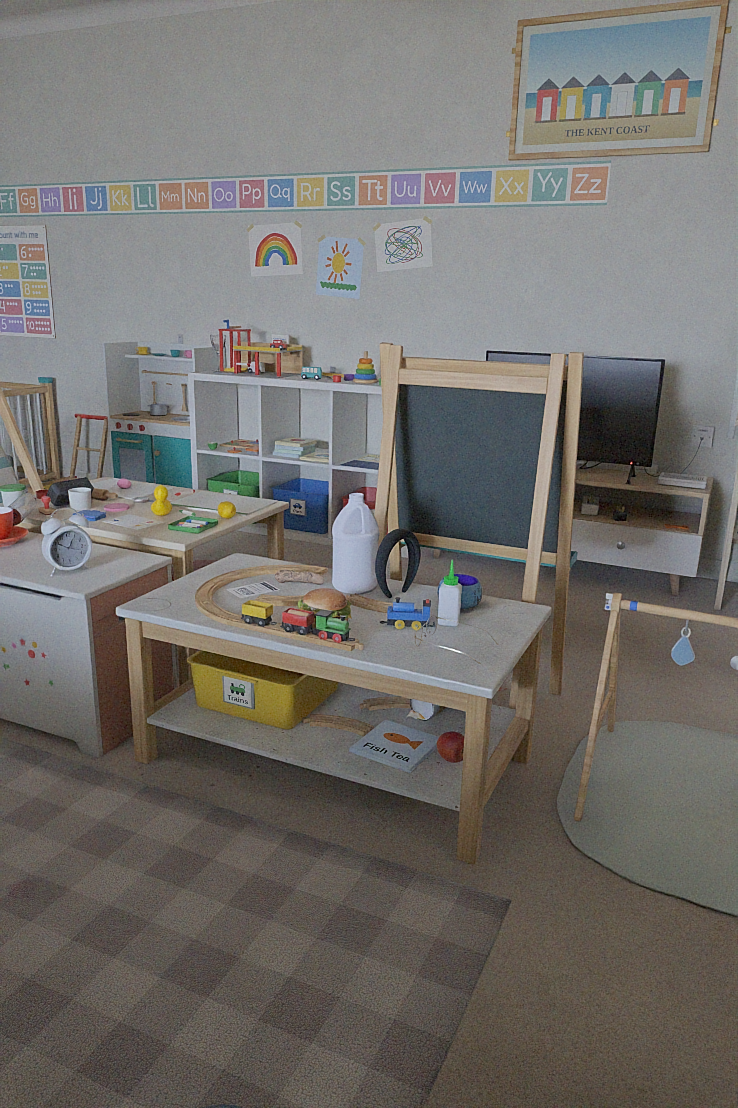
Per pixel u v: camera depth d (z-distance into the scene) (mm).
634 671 2657
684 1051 1301
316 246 3965
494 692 1589
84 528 2373
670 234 3317
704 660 2755
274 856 1725
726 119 3135
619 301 3463
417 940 1509
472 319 3743
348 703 2119
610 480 3357
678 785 2001
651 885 1658
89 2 4025
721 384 3384
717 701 2468
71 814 1846
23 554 2207
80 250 4552
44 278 4701
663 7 3106
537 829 1842
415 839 1796
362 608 1971
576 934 1538
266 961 1452
